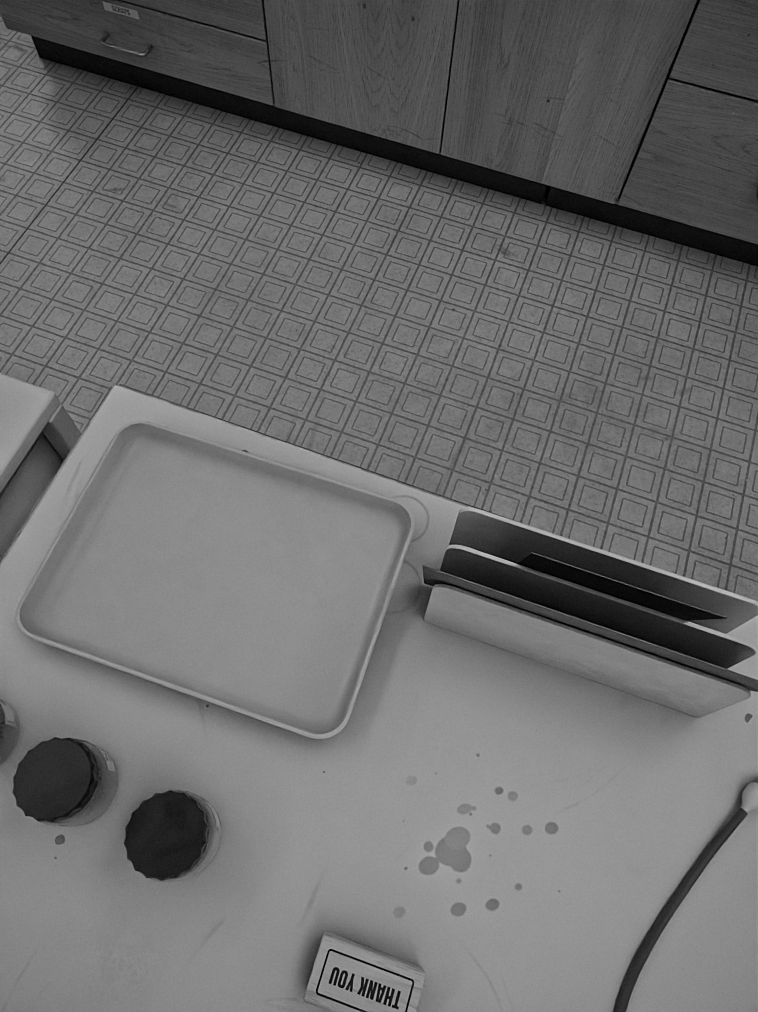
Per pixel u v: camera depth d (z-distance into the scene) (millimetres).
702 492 1445
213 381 1521
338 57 1539
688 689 469
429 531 566
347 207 1734
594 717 511
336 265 1659
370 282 1641
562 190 1702
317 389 1520
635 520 1415
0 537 623
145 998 436
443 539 564
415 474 1444
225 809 480
